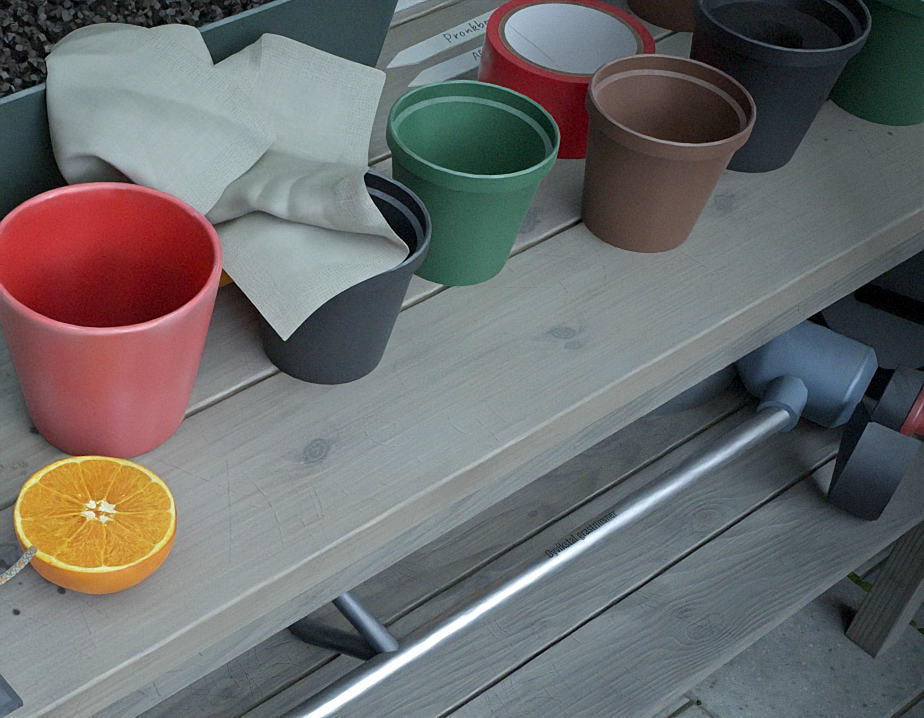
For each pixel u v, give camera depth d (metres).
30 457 0.731
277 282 0.709
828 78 0.871
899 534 1.501
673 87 0.861
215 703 1.310
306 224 0.724
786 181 0.917
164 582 0.683
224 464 0.734
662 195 0.826
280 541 0.702
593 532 1.375
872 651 1.760
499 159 0.842
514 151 0.832
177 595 0.678
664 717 1.698
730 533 1.474
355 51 0.865
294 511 0.716
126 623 0.666
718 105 0.849
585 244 0.865
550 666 1.355
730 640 1.385
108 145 0.714
